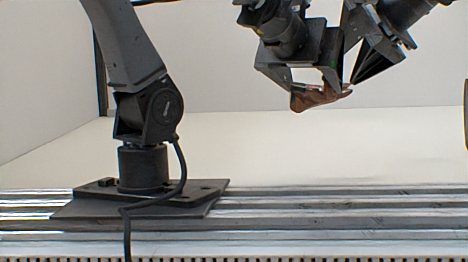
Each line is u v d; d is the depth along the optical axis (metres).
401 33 1.216
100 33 1.059
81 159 1.573
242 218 1.014
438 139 1.584
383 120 1.828
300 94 1.323
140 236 1.039
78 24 1.973
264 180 1.327
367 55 1.224
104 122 2.008
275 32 1.199
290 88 1.327
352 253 0.961
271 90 2.045
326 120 1.867
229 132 1.780
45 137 1.761
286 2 1.178
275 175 1.358
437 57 1.970
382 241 0.989
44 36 1.769
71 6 1.930
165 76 1.079
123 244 1.032
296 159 1.472
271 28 1.191
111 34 1.039
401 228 0.991
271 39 1.213
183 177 1.043
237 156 1.525
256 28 1.178
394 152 1.488
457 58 1.964
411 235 0.986
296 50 1.240
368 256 0.954
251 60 2.040
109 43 1.053
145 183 1.078
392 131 1.692
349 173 1.344
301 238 1.007
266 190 1.138
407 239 0.988
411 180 1.277
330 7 1.989
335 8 1.988
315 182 1.296
